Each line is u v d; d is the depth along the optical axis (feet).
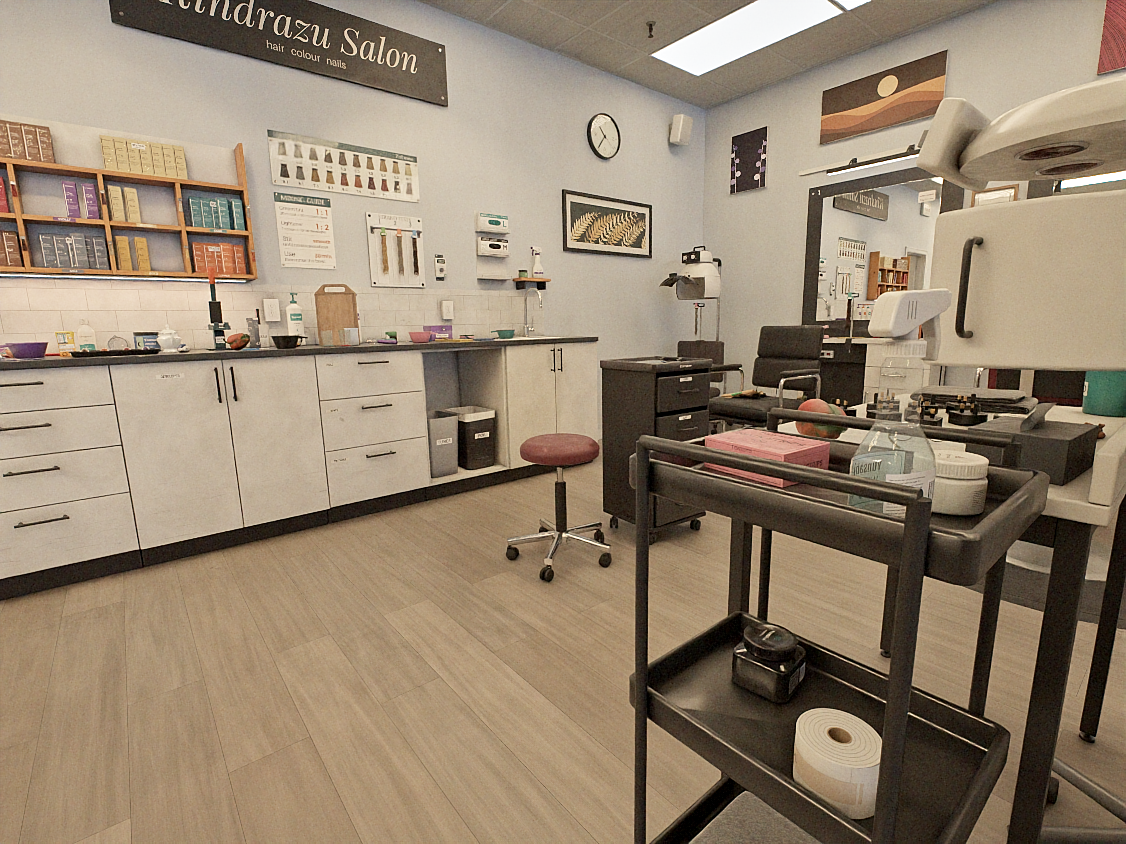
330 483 9.061
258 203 9.611
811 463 2.308
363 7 10.283
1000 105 11.420
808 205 14.720
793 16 11.677
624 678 5.130
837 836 1.762
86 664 5.478
